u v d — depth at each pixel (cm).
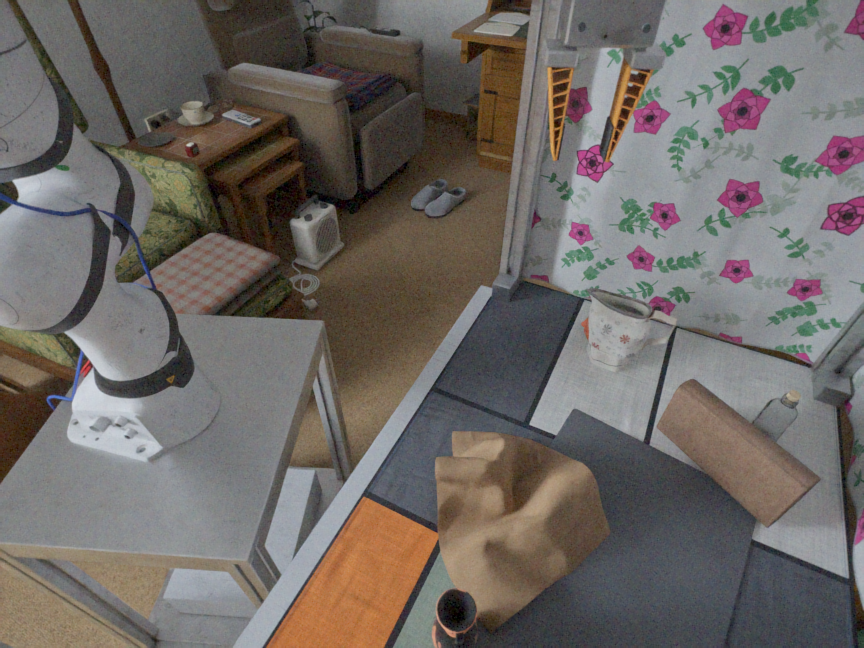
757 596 60.4
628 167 79.3
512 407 80.1
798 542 64.9
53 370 151.1
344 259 224.2
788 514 67.6
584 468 64.2
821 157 67.2
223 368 87.4
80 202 54.4
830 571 62.4
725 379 84.2
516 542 60.9
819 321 82.0
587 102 76.6
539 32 69.4
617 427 77.4
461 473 63.1
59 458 74.9
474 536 62.6
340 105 201.8
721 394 82.0
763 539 65.2
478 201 259.2
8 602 124.7
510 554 61.6
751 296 83.4
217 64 278.0
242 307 144.1
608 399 81.3
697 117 70.9
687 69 68.3
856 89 61.3
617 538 65.1
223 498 70.4
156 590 126.7
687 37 65.9
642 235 86.5
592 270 94.0
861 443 72.7
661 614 58.8
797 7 59.2
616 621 58.2
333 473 133.1
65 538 66.4
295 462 152.3
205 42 267.2
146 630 103.1
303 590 60.9
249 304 145.4
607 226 87.1
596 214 86.5
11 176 49.2
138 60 238.9
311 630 57.8
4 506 69.6
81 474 73.0
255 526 67.6
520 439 74.9
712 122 70.0
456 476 63.2
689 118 71.8
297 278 214.1
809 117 65.4
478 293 100.3
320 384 104.8
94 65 199.4
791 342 86.7
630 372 85.3
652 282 90.0
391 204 257.1
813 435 76.4
